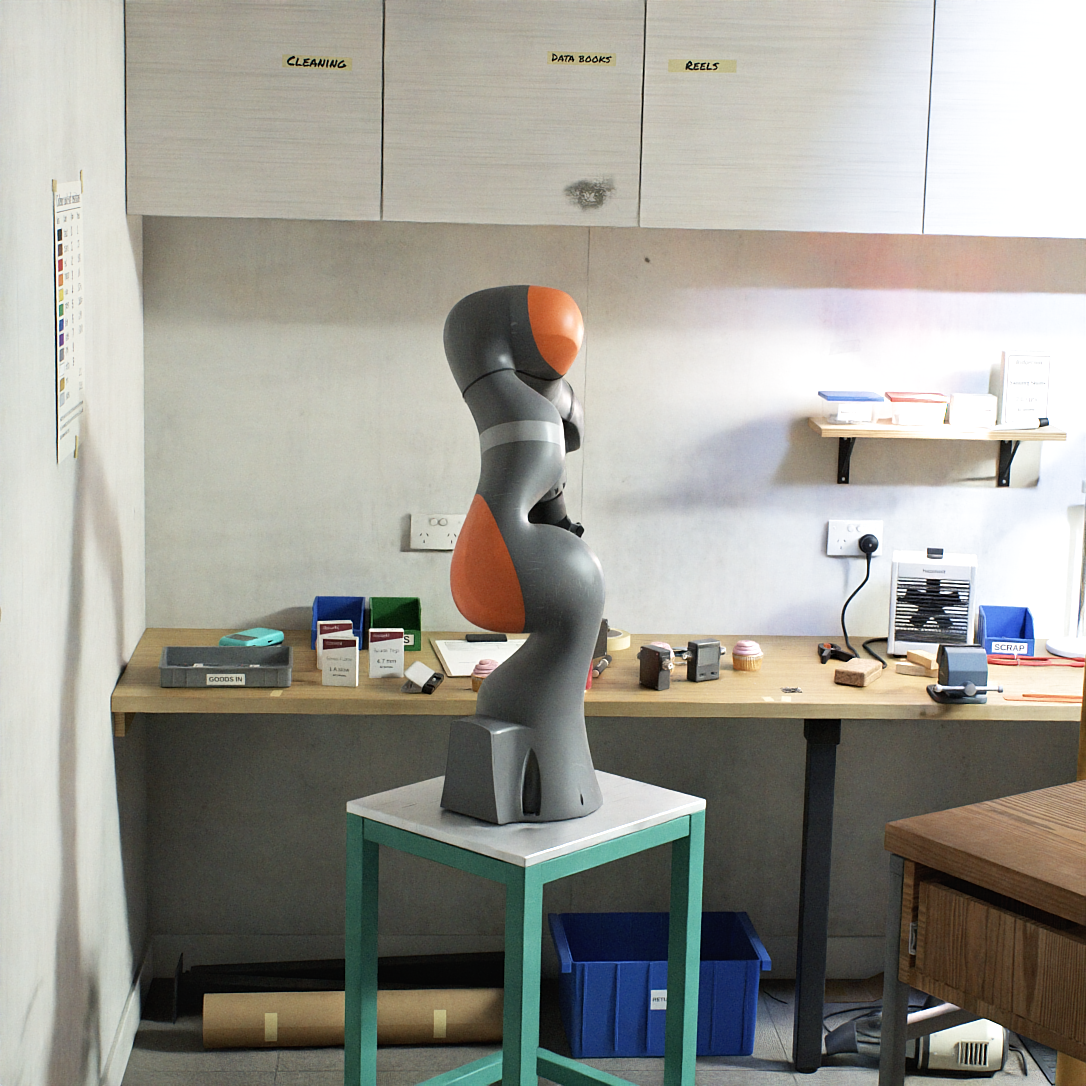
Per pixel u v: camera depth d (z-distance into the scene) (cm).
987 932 269.6
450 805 367.9
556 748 365.6
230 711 428.3
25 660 331.3
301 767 489.9
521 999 351.1
